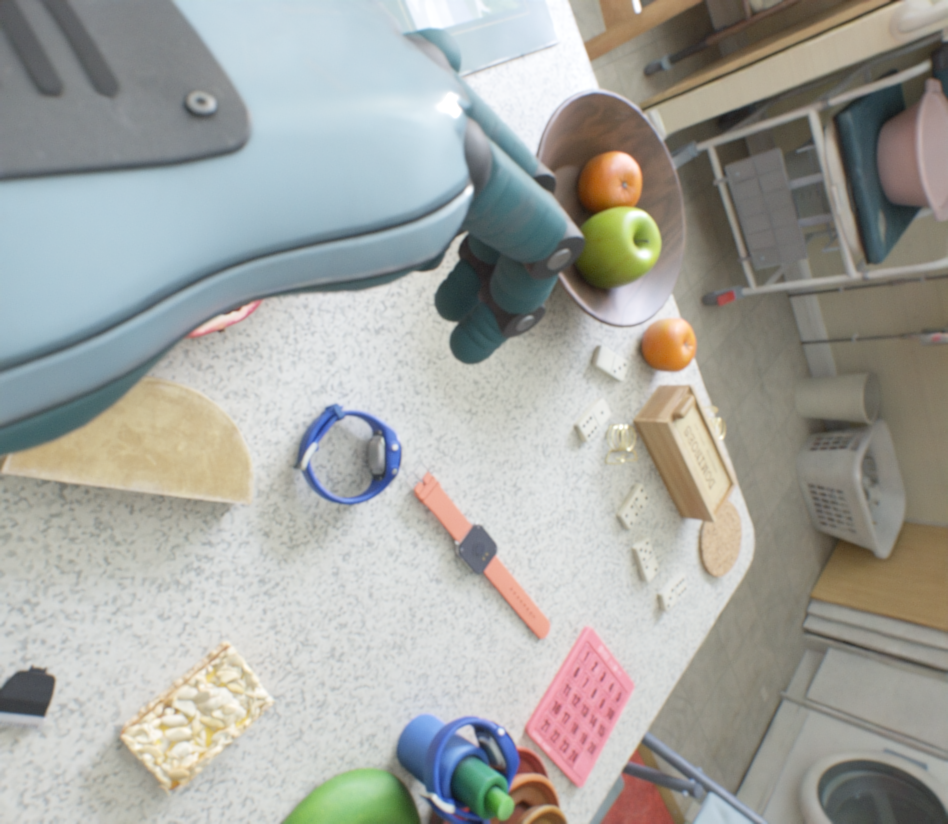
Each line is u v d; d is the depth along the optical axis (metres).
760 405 2.378
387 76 0.082
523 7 0.596
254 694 0.420
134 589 0.391
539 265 0.123
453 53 0.140
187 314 0.071
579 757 0.637
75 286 0.061
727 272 2.233
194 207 0.067
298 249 0.075
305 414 0.463
